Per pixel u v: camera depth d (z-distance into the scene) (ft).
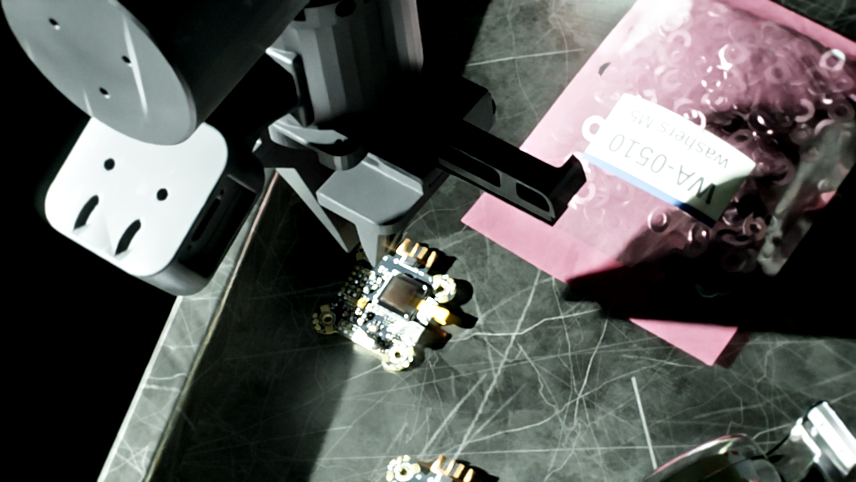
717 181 2.276
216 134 1.719
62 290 5.377
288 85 1.815
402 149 1.901
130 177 1.737
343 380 2.248
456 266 2.315
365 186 1.934
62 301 5.359
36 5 1.562
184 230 1.705
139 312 5.324
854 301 2.253
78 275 5.398
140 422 2.145
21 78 5.758
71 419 5.172
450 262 2.318
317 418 2.226
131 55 1.533
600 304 2.275
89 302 5.351
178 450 2.182
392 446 2.201
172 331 2.200
